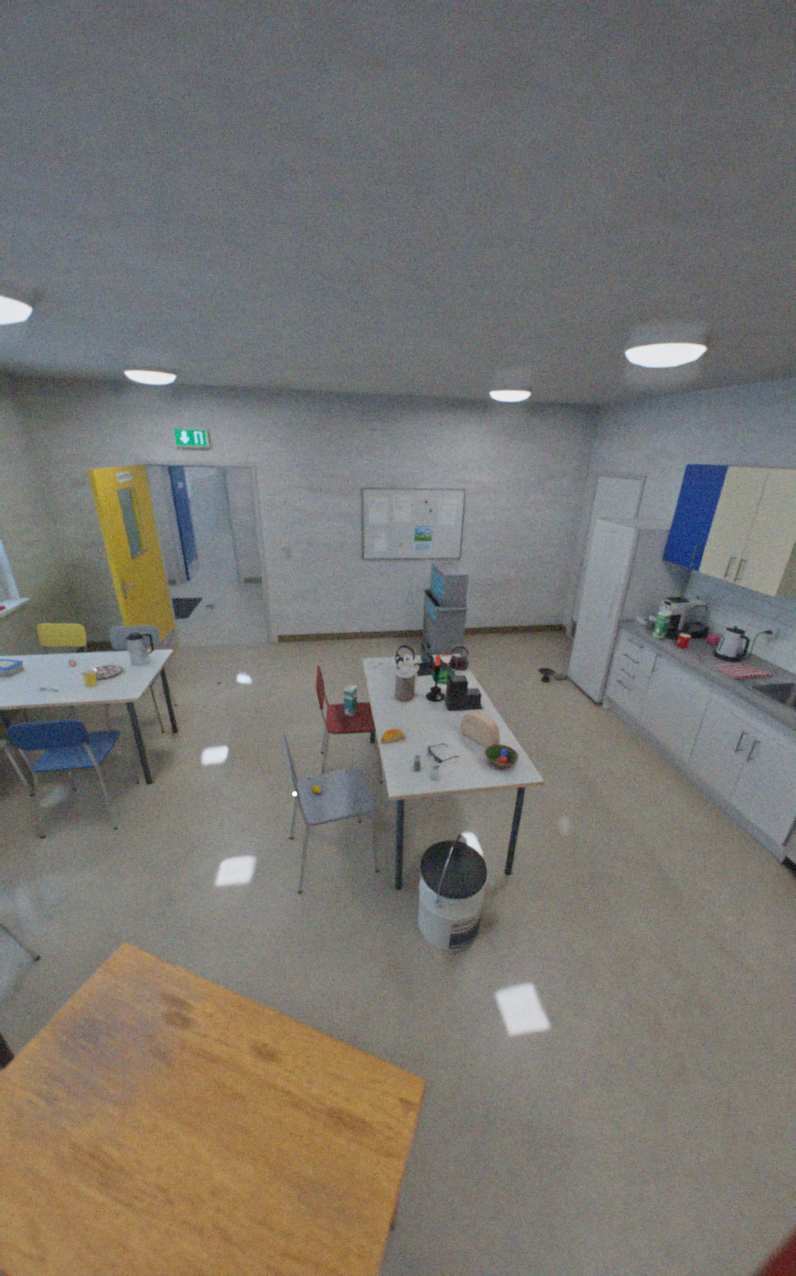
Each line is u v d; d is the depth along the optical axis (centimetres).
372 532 543.5
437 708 299.2
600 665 442.9
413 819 309.4
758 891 265.3
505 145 84.5
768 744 281.9
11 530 417.9
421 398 496.5
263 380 409.8
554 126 79.2
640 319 190.8
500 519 565.1
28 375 423.2
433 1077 182.8
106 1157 105.4
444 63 66.9
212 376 394.2
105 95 75.1
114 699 298.7
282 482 506.3
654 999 211.2
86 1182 101.8
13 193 106.3
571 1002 209.1
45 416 446.7
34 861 270.6
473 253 131.4
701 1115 174.5
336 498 522.7
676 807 326.8
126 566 429.2
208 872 266.9
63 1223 96.4
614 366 295.1
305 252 134.2
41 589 458.0
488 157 88.1
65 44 65.6
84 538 495.1
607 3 57.3
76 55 67.4
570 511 576.3
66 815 304.2
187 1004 134.5
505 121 78.3
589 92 71.5
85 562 504.7
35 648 444.4
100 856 275.1
